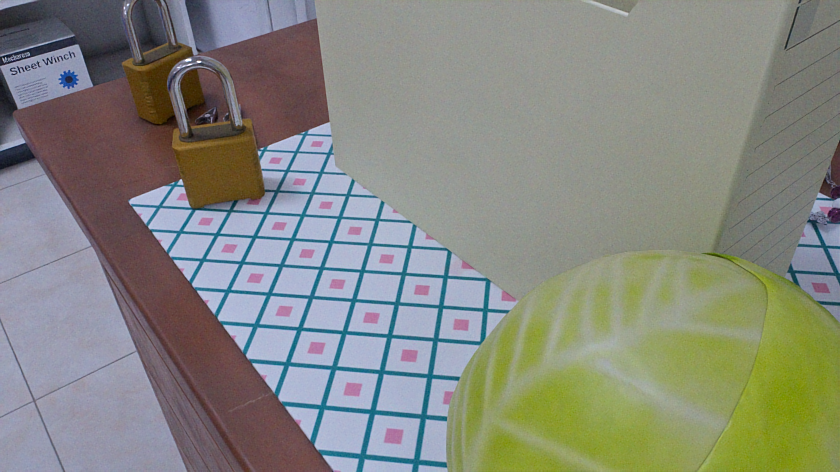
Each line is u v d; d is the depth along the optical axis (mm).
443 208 474
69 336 1681
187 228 520
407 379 407
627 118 319
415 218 510
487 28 366
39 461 1419
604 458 204
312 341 431
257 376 415
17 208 2083
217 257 494
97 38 2617
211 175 523
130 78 623
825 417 201
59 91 2317
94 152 610
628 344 217
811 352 212
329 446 374
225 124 527
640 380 209
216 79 709
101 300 1773
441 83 417
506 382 236
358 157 538
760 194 315
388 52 446
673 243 329
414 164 479
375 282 470
